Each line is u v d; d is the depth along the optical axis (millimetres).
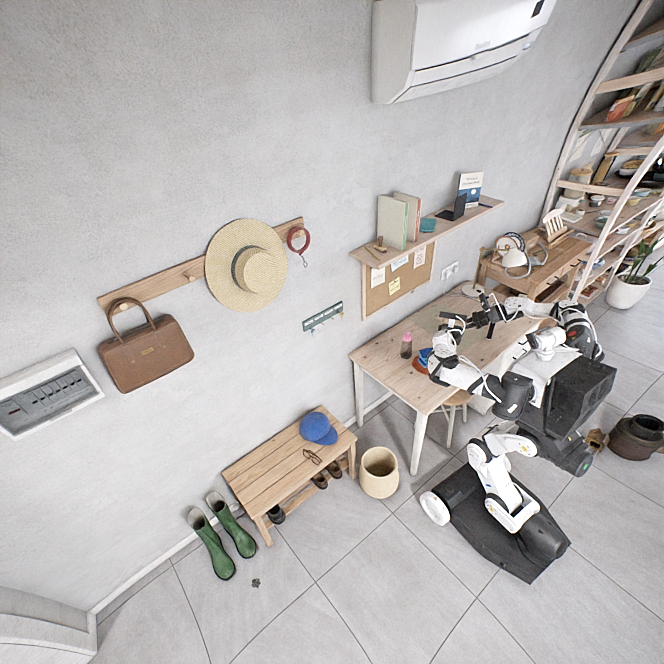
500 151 2270
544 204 3041
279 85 1254
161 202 1209
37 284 1098
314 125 1413
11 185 968
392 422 2775
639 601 1915
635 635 1841
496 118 2085
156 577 2100
